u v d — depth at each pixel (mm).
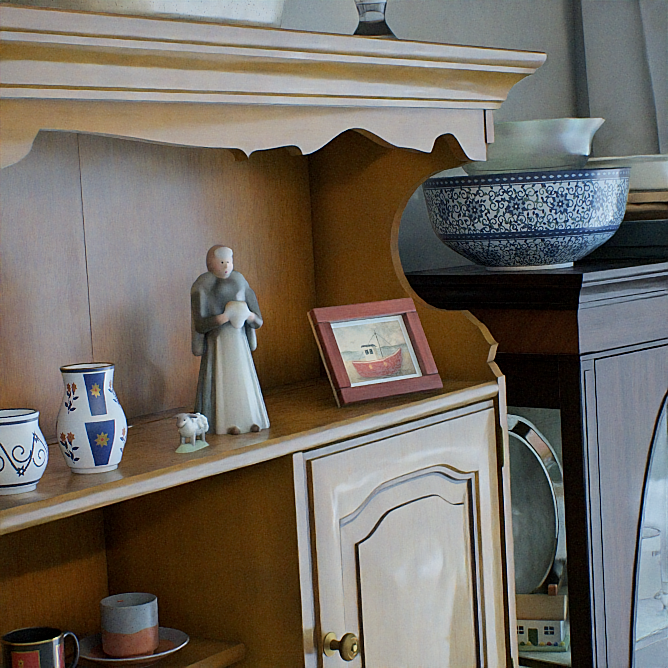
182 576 1686
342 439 1674
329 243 2052
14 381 1633
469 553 1895
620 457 2066
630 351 2098
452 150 1873
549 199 1997
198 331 1618
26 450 1330
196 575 1675
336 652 1650
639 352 2095
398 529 1750
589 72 2583
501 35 2528
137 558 1720
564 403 2013
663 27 2525
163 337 1825
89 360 1724
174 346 1841
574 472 2013
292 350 2031
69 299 1699
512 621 1965
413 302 1990
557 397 2021
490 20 2498
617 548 2065
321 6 2119
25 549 1647
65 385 1425
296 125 1591
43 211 1666
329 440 1641
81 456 1415
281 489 1599
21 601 1643
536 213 2001
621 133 2562
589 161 2236
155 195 1812
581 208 2011
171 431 1655
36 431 1347
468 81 1829
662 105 2529
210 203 1894
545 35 2653
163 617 1707
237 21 1472
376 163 1999
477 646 1911
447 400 1834
